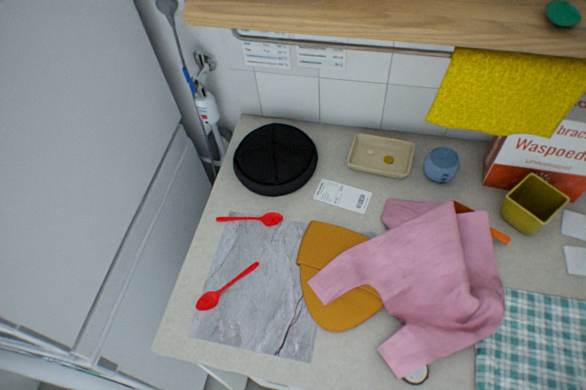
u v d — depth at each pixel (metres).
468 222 0.844
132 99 0.856
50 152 0.660
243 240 0.914
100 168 0.789
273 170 0.939
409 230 0.827
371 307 0.798
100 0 0.717
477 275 0.827
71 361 0.834
